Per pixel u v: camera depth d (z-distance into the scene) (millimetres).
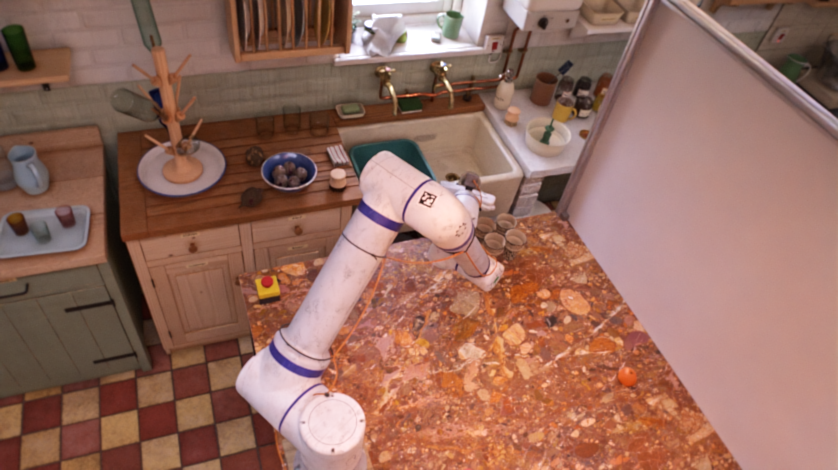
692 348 1878
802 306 1485
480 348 1948
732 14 3057
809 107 1343
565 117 2781
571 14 2447
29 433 2432
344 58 2481
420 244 2220
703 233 1751
